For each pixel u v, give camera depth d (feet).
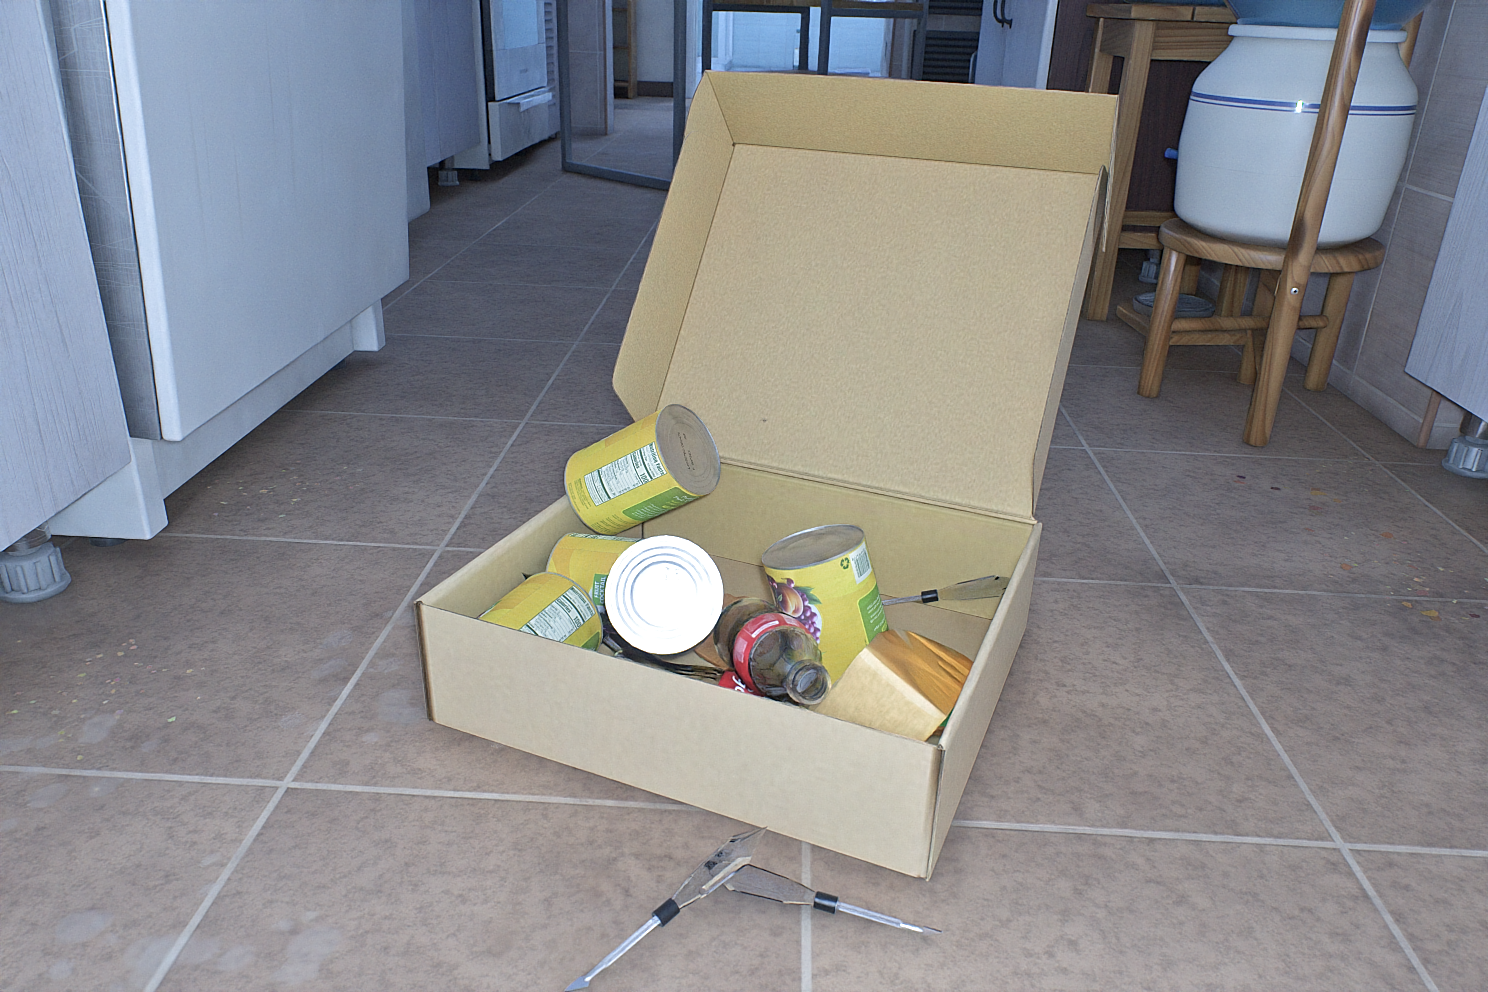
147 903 2.000
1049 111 2.867
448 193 9.034
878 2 10.471
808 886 2.092
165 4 2.727
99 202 2.761
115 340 2.909
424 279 6.345
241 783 2.307
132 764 2.352
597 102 12.945
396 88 4.381
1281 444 4.344
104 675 2.647
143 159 2.716
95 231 2.792
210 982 1.847
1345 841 2.255
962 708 2.093
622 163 10.974
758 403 3.155
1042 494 3.819
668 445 2.762
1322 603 3.172
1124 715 2.634
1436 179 4.328
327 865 2.101
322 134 3.730
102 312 2.877
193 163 2.935
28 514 2.582
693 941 1.961
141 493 3.091
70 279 2.692
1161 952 1.973
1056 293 2.972
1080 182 3.033
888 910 2.043
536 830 2.207
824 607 2.506
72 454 2.732
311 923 1.970
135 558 3.186
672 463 2.748
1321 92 3.931
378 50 4.150
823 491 3.048
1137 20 5.376
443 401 4.481
